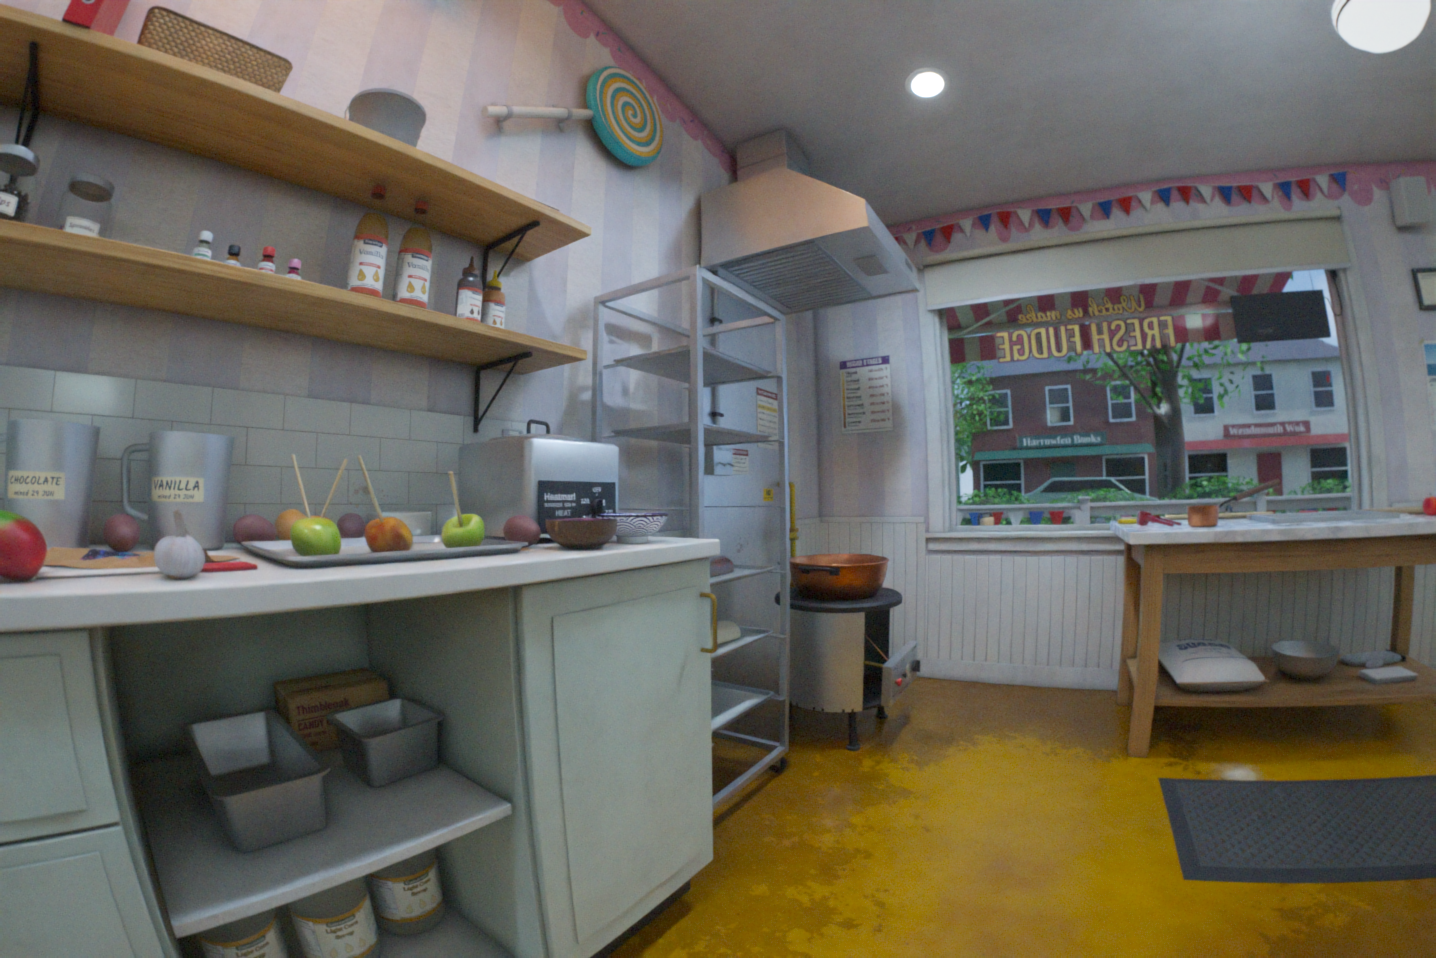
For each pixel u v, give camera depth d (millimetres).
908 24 1714
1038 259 2544
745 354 2557
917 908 1068
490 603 832
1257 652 1889
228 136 779
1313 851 825
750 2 1711
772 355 2781
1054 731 1946
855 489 3110
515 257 1516
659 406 2054
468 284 1203
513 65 1488
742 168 2487
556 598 857
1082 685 2354
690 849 1096
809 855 1337
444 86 1294
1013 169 2392
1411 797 817
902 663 2061
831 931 1023
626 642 979
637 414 1951
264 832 558
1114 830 1216
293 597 515
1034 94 1911
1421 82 1037
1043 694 2366
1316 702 1256
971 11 1598
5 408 545
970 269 2747
